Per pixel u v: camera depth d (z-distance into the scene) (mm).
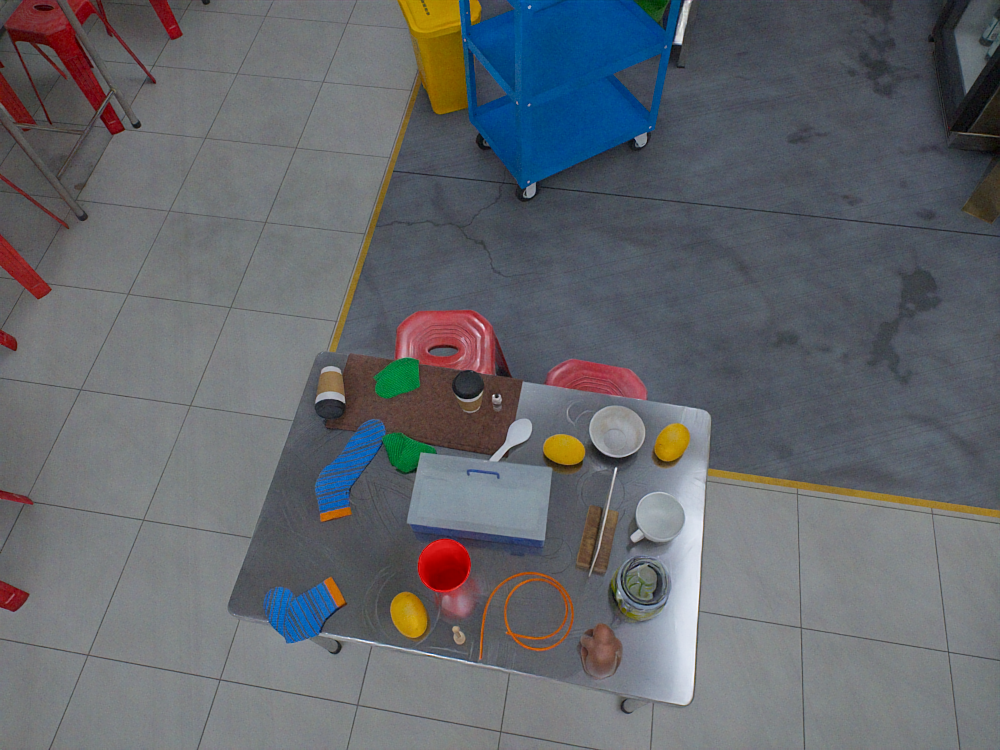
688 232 2766
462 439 1567
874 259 2683
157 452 2388
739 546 2191
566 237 2770
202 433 2416
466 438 1567
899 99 3076
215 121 3120
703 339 2539
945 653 2032
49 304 2683
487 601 1402
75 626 2129
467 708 1998
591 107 2912
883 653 2037
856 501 2247
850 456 2318
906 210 2789
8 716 2018
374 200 2883
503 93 3156
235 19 3445
